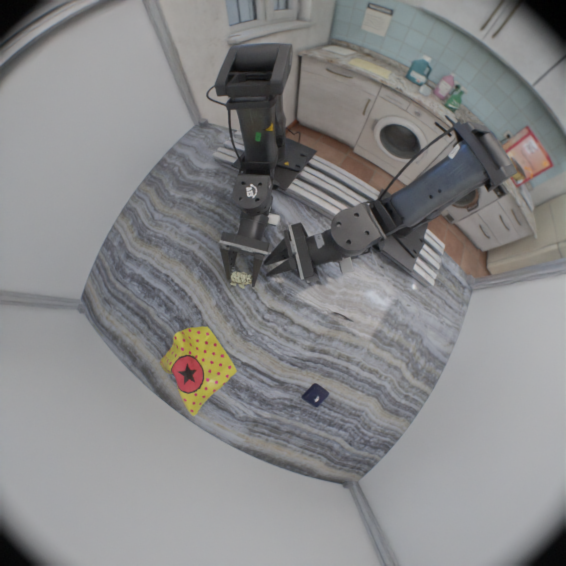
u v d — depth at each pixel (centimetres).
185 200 55.8
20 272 19.1
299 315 52.5
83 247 45.5
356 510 30.4
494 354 31.1
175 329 51.8
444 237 146.7
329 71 77.9
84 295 52.4
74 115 14.5
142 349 50.9
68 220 33.8
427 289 53.4
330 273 53.7
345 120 122.0
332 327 52.2
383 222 30.3
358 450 47.8
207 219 55.1
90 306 52.0
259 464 45.1
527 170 39.5
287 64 14.5
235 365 51.0
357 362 51.2
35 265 25.1
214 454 40.5
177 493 20.5
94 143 27.4
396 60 61.3
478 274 143.5
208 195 56.0
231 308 52.5
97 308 52.0
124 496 11.4
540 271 18.6
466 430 25.7
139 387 46.8
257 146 29.0
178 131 55.5
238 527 17.5
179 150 58.3
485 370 31.9
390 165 141.2
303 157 51.5
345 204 54.1
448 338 51.7
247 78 17.3
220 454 41.8
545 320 15.1
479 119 57.8
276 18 34.2
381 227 30.9
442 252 50.6
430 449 32.6
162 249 54.1
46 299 31.9
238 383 50.4
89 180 34.5
